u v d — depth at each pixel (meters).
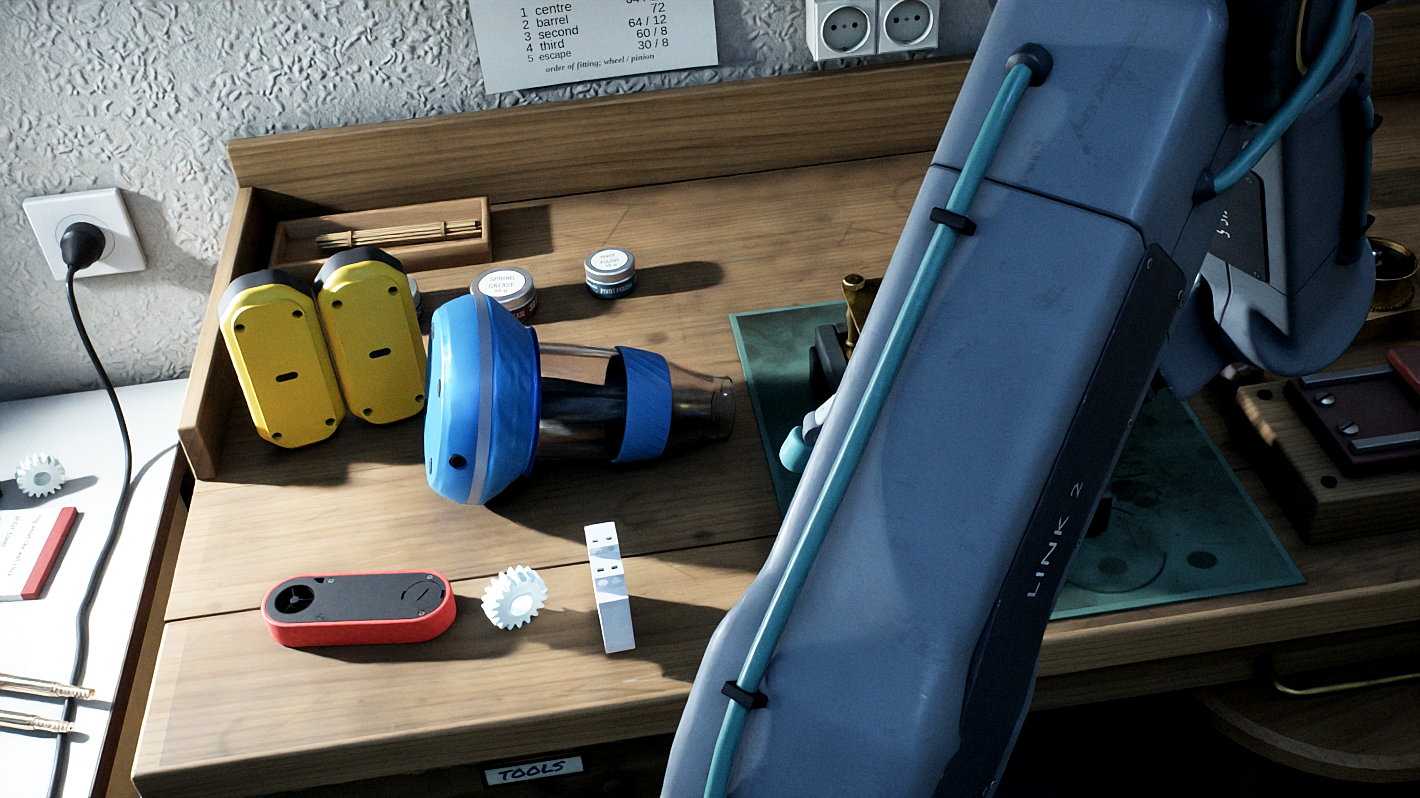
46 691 1.034
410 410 1.014
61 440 1.291
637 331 1.098
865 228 1.198
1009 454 0.392
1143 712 1.879
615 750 0.882
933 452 0.403
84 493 1.230
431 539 0.926
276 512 0.956
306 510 0.956
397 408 1.009
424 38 1.183
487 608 0.844
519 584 0.838
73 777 0.987
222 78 1.181
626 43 1.208
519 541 0.919
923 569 0.400
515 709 0.809
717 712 0.421
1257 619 0.841
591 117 1.224
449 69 1.204
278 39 1.166
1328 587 0.845
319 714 0.815
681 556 0.899
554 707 0.809
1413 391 0.902
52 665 1.072
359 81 1.200
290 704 0.822
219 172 1.235
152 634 1.257
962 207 0.401
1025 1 0.407
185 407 0.973
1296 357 0.677
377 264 0.941
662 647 0.840
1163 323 0.434
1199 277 0.686
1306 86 0.405
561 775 0.887
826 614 0.411
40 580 1.135
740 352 1.065
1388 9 1.271
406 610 0.848
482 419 0.858
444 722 0.805
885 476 0.410
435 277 1.177
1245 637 0.851
